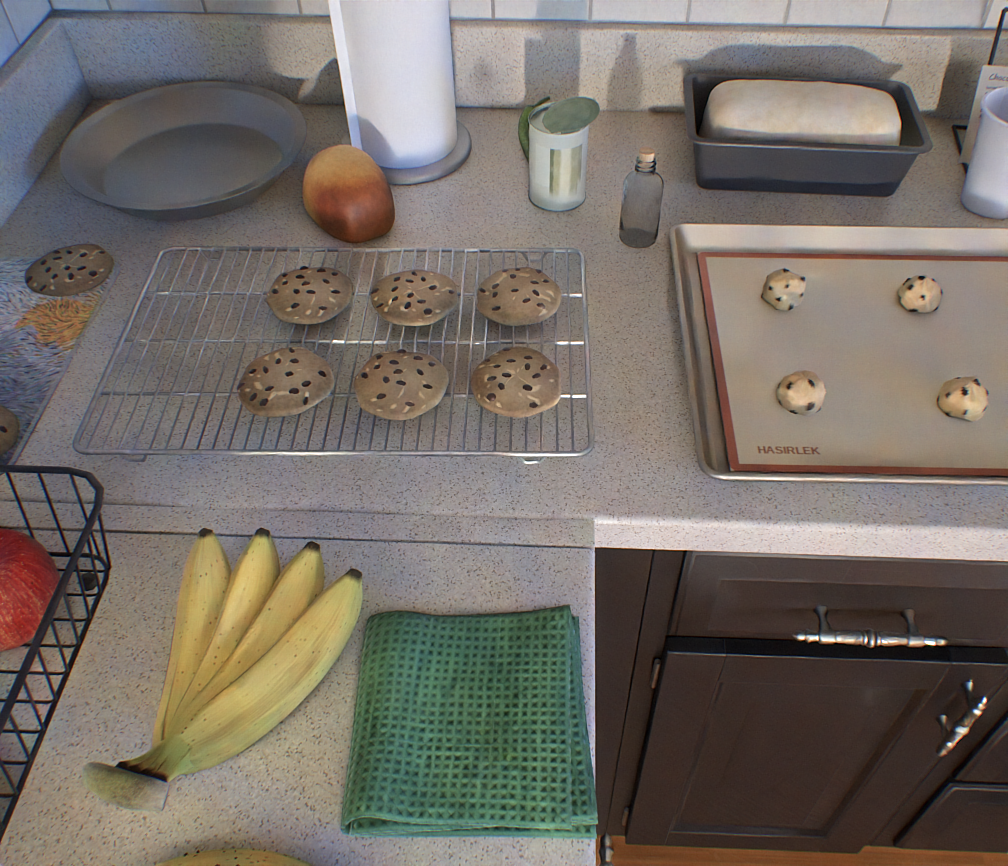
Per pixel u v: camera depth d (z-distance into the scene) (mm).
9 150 960
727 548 727
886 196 989
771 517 707
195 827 552
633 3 1033
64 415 776
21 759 579
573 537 694
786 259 913
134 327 850
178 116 1079
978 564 765
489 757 571
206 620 599
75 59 1083
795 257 915
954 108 1093
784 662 888
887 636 789
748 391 791
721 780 1117
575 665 614
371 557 681
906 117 990
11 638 596
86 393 793
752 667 898
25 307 866
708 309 862
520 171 1025
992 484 702
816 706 959
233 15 1060
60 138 1056
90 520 590
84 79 1104
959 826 1196
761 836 1253
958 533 702
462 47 1060
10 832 550
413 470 737
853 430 761
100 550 685
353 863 538
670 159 1043
